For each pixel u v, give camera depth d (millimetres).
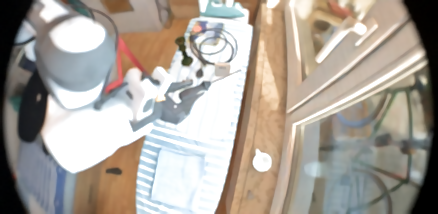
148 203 469
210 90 596
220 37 667
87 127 145
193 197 471
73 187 872
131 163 1340
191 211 464
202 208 467
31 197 620
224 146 532
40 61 78
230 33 687
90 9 170
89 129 146
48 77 94
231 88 597
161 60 1690
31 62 1231
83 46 101
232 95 588
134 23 1703
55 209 627
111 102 193
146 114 222
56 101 127
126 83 196
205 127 553
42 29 69
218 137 541
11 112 914
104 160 1324
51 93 116
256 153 528
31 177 692
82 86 121
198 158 515
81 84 116
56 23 77
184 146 534
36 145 783
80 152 132
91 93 152
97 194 1185
